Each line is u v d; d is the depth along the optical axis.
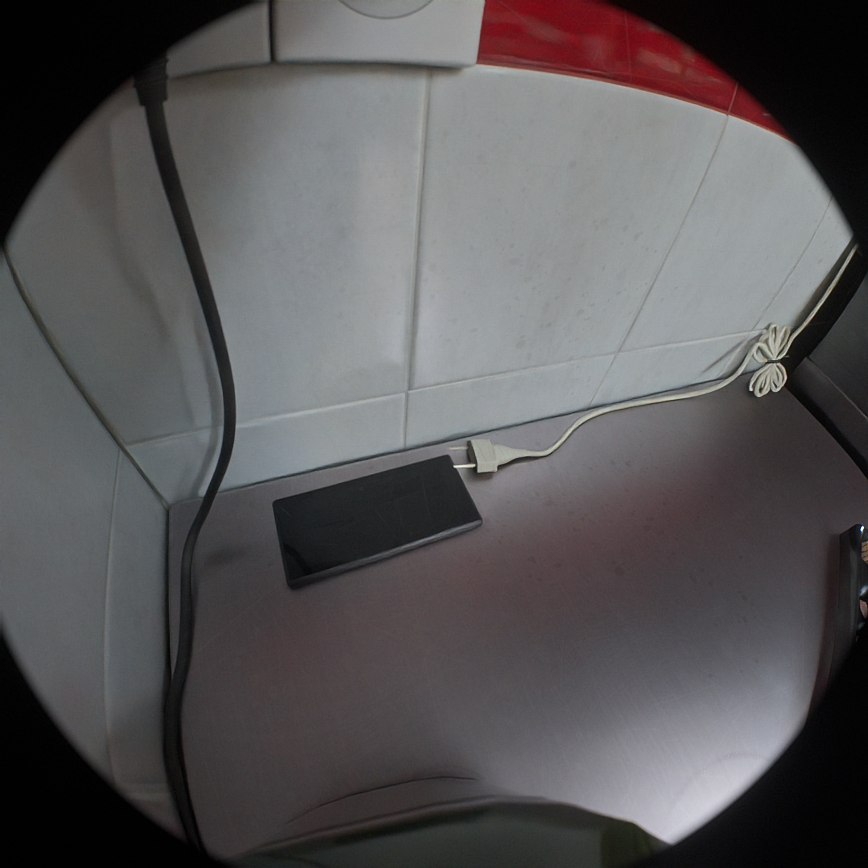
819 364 0.437
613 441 0.381
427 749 0.219
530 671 0.251
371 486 0.317
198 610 0.255
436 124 0.176
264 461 0.314
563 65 0.170
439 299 0.254
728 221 0.280
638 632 0.271
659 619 0.277
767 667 0.257
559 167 0.211
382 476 0.323
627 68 0.177
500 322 0.287
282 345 0.241
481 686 0.243
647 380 0.418
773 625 0.277
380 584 0.278
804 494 0.361
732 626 0.276
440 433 0.364
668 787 0.209
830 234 0.330
